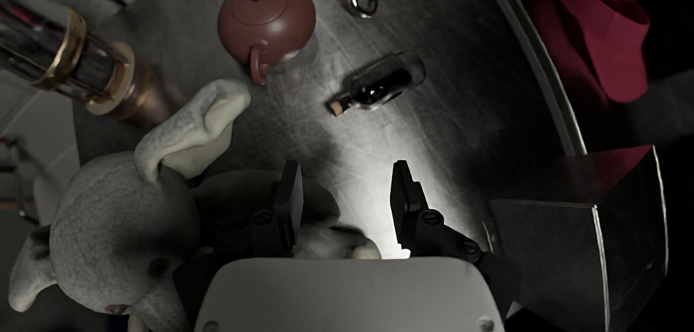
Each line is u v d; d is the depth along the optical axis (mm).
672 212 1034
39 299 506
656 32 395
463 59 309
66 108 407
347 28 296
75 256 75
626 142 339
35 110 328
